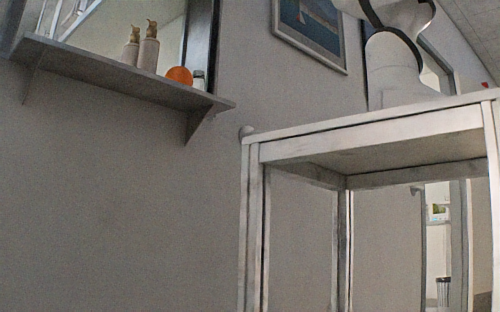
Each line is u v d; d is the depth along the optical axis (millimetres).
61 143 917
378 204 1930
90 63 878
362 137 634
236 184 1299
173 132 1158
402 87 748
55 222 877
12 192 813
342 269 976
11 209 805
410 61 779
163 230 1086
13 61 846
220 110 1172
